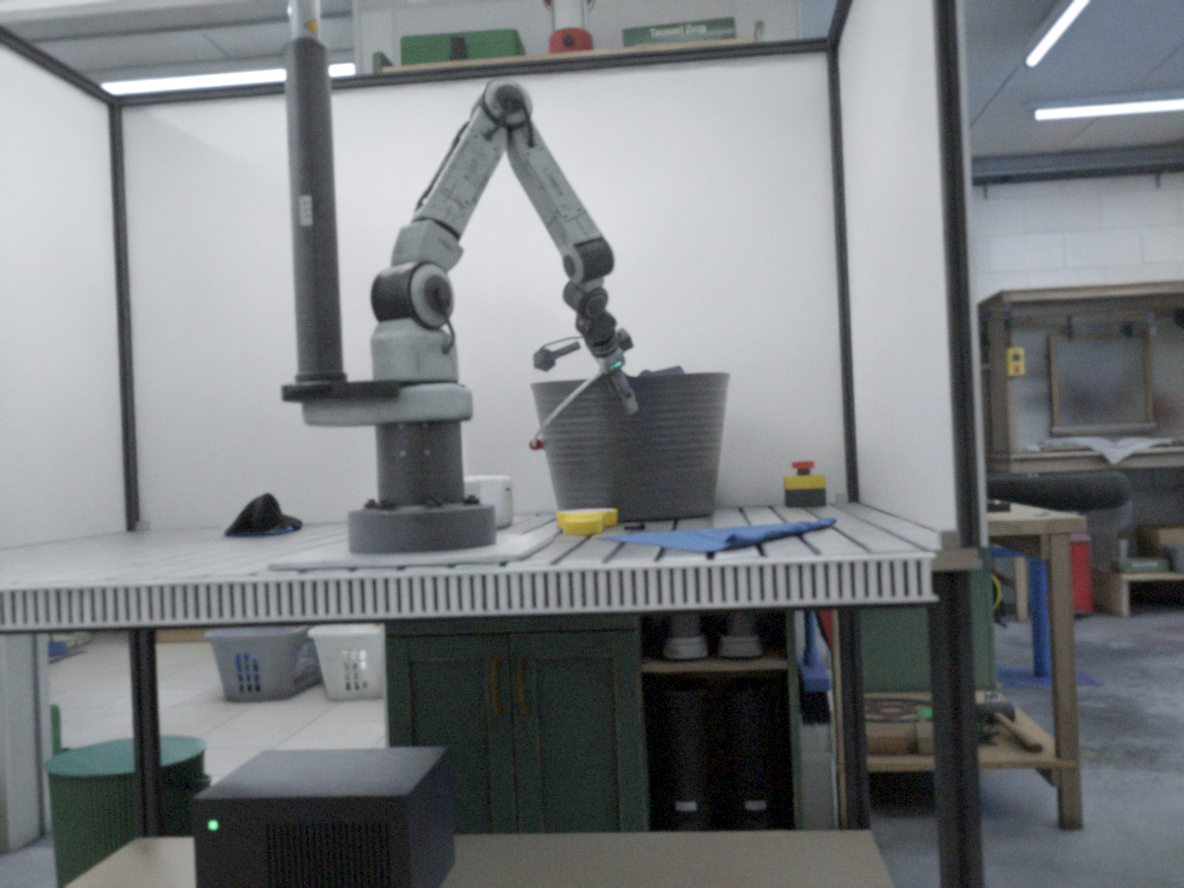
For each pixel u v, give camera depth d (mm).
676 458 1763
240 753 3720
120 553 1598
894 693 3438
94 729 4168
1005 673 4399
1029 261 6249
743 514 2020
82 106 2115
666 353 2114
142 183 2218
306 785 1758
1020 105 5263
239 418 2198
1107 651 4777
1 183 1859
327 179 1293
